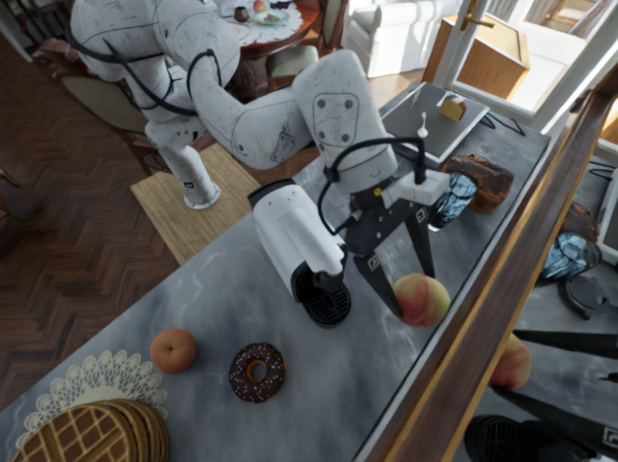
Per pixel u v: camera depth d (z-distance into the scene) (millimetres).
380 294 355
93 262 1658
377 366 514
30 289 1563
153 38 349
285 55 2023
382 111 947
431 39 2648
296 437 456
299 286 475
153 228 1791
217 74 335
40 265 1648
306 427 463
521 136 874
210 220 894
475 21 1052
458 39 1176
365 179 283
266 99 292
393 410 446
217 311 572
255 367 514
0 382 1301
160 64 523
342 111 254
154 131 671
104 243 1731
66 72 1062
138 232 1775
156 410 477
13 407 477
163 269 1631
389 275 614
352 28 2837
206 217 901
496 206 677
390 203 298
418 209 361
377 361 519
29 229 1793
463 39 1174
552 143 817
